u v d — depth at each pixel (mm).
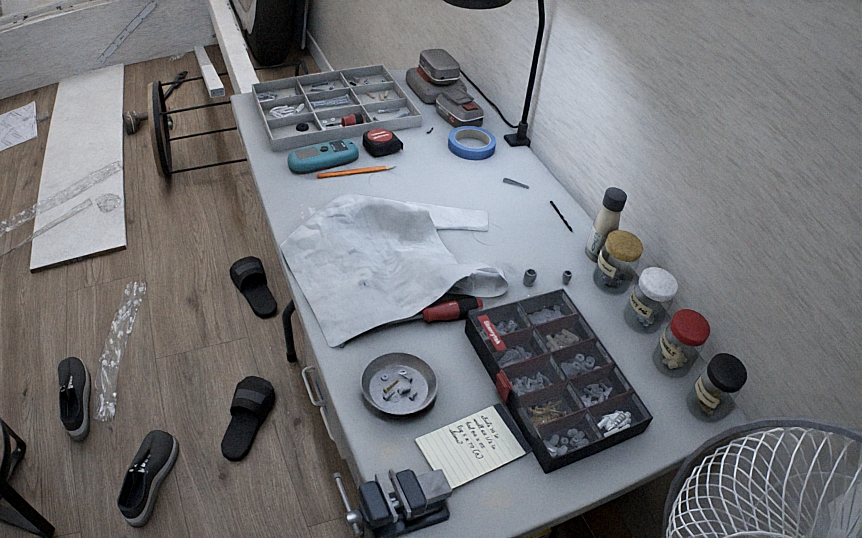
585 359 977
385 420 880
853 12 579
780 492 875
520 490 814
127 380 1734
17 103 2866
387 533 744
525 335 977
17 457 1468
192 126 2710
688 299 1041
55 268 2027
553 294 1029
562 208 1251
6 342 1770
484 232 1180
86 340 1819
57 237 2110
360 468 825
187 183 2410
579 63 1178
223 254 2140
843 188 678
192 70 3109
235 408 1683
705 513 1077
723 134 872
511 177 1312
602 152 1186
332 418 1373
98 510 1428
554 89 1286
